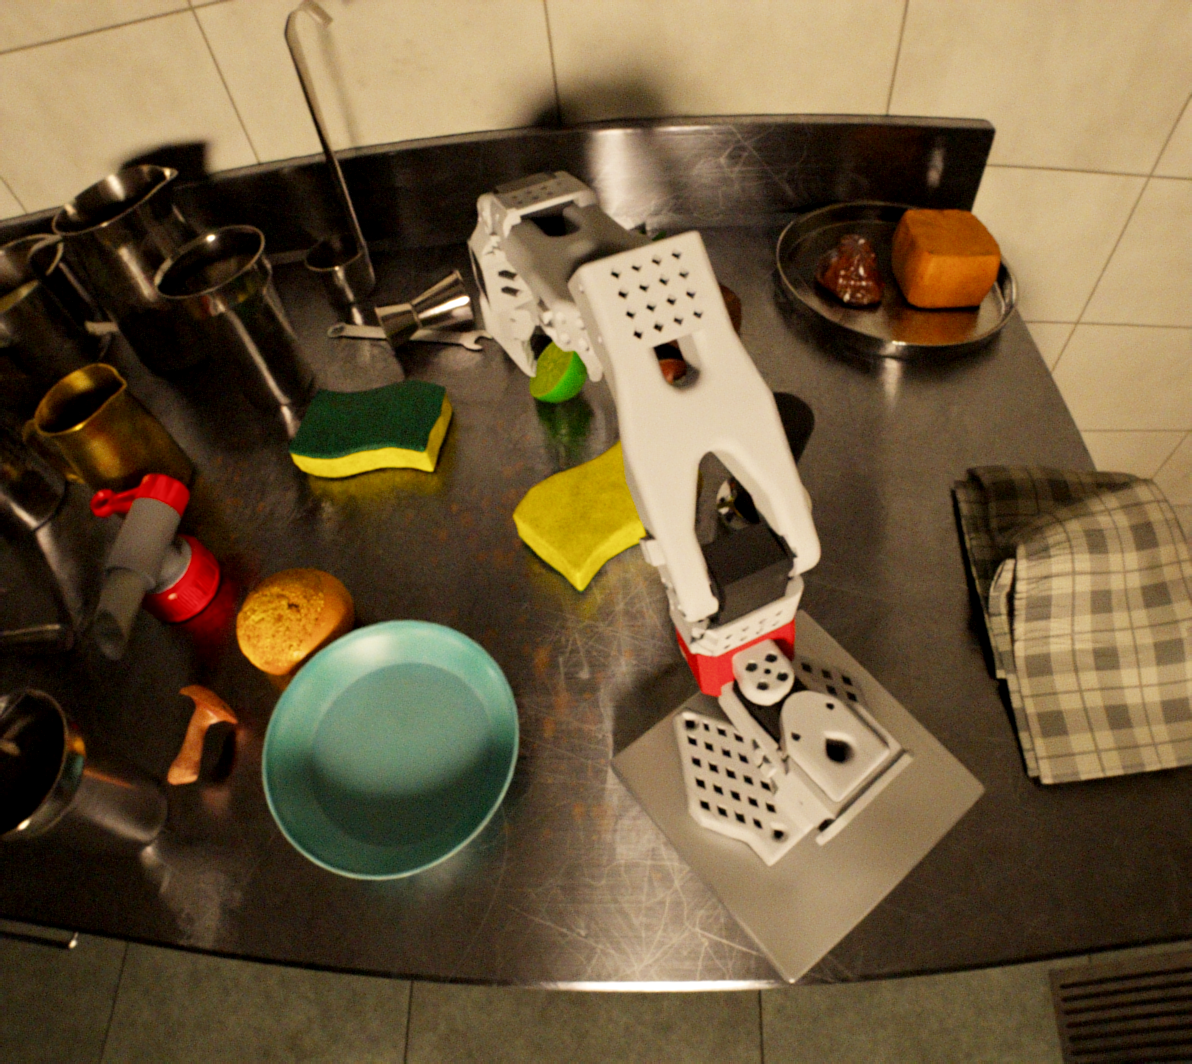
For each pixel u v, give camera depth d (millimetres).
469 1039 979
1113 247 661
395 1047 975
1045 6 474
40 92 535
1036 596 365
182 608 441
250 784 383
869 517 450
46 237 583
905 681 387
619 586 438
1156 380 820
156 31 502
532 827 361
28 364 561
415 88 563
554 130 581
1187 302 710
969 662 389
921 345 506
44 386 584
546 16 512
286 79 548
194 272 495
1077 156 581
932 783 337
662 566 273
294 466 518
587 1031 976
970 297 543
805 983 307
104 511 439
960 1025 921
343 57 535
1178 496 1034
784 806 318
